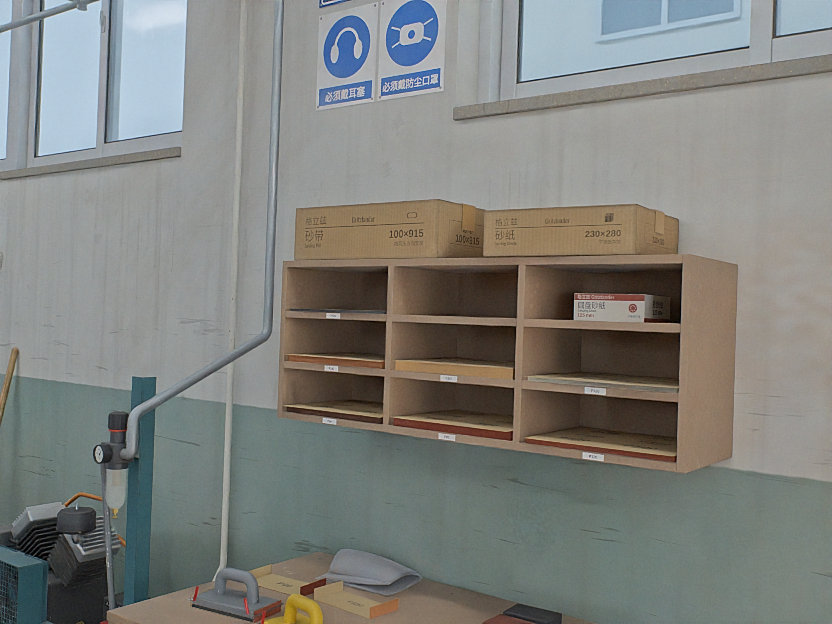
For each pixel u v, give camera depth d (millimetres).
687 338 1437
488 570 1944
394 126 2144
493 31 2096
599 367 1792
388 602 1802
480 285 1972
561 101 1856
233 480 2455
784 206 1589
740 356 1628
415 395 1882
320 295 2092
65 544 2272
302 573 2054
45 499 3030
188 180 2615
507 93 2108
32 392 3101
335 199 2254
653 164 1742
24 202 3173
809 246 1562
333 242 1917
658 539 1712
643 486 1734
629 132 1774
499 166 1958
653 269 1633
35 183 3132
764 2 1716
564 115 1864
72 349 2958
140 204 2754
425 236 1766
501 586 1922
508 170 1944
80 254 2947
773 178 1602
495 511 1937
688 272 1439
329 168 2270
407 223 1795
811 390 1552
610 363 1777
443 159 2052
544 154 1891
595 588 1789
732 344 1618
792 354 1573
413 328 1871
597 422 1791
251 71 2462
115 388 2804
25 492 3109
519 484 1903
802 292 1566
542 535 1865
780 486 1579
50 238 3061
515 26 2100
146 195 2737
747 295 1624
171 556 2609
